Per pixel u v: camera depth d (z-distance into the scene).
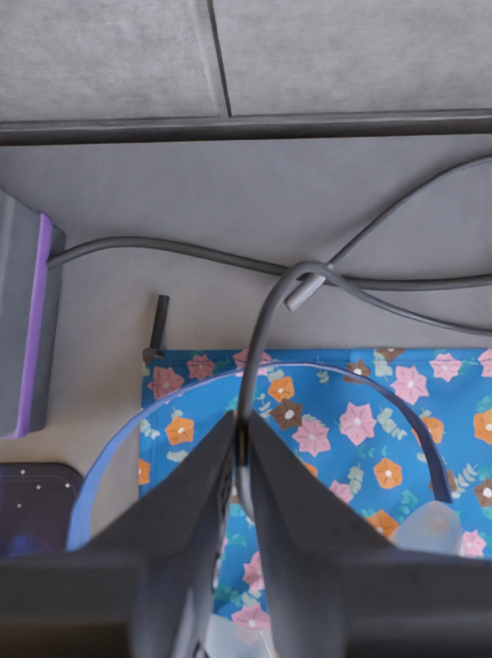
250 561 0.220
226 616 0.218
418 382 0.228
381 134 0.268
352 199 0.244
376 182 0.244
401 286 0.230
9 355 0.198
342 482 0.223
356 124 0.257
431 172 0.244
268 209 0.245
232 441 0.107
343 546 0.069
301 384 0.231
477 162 0.240
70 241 0.247
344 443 0.226
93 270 0.245
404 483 0.222
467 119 0.253
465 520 0.219
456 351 0.230
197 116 0.249
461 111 0.245
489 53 0.203
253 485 0.107
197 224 0.246
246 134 0.267
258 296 0.239
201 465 0.092
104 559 0.053
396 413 0.227
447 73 0.216
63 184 0.252
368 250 0.240
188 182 0.249
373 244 0.240
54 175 0.253
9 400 0.200
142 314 0.240
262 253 0.242
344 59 0.206
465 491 0.221
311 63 0.209
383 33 0.191
